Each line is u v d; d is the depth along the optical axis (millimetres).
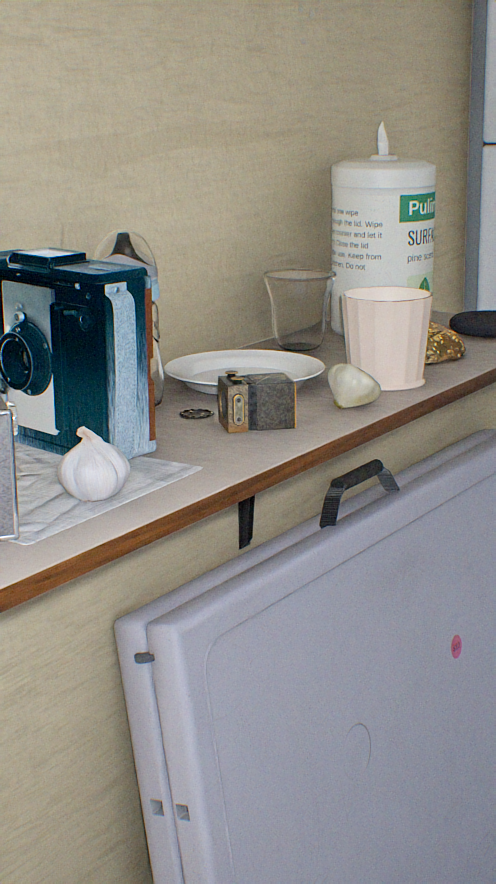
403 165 1520
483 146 1903
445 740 1832
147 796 1429
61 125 1240
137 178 1340
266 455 1113
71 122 1250
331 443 1156
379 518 1687
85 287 1049
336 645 1604
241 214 1496
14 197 1203
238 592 1447
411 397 1298
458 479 1863
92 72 1264
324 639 1582
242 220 1500
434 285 1912
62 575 887
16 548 907
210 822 1402
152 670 1387
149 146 1348
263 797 1480
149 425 1102
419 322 1310
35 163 1219
